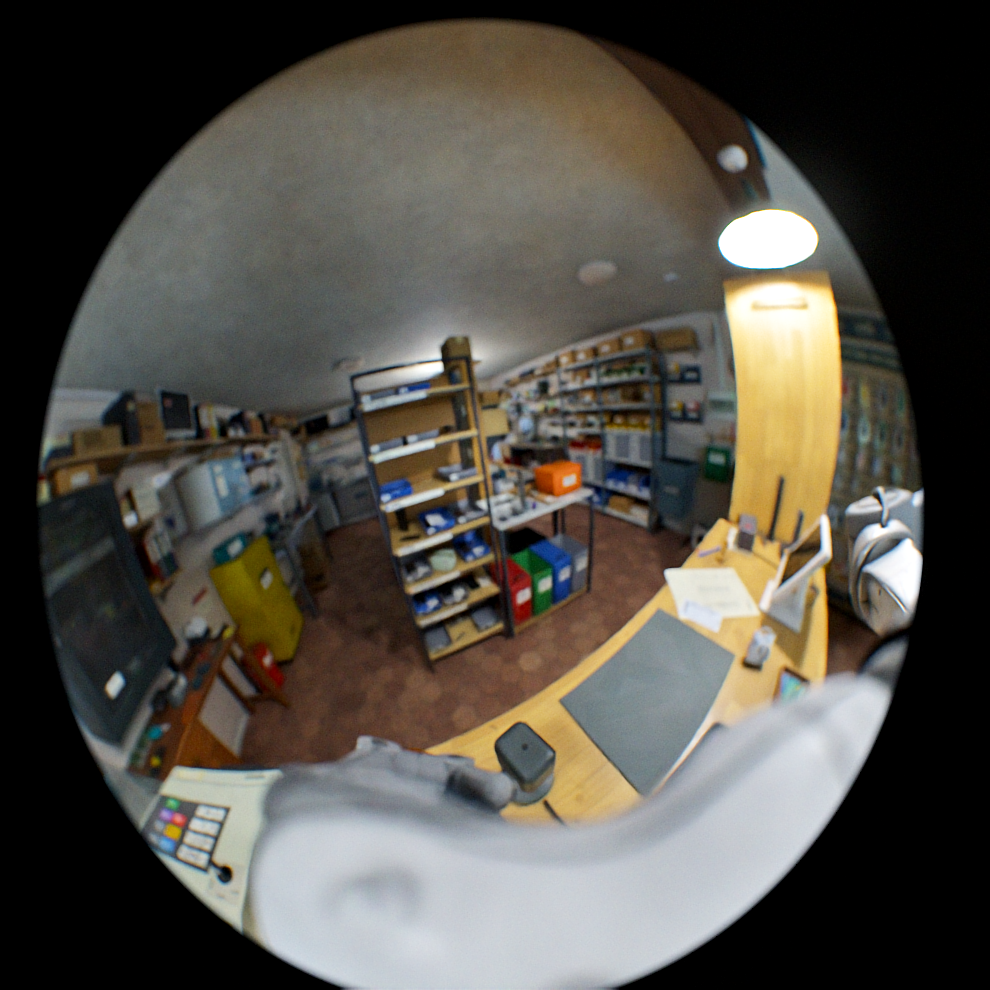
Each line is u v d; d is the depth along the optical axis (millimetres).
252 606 1376
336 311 1186
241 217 229
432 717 1219
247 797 117
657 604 539
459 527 1356
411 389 1101
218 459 1212
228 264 366
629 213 561
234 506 1328
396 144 259
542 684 1323
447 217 671
